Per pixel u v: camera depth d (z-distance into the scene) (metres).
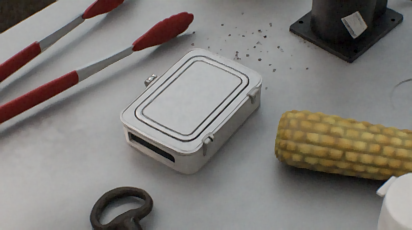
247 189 0.631
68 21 0.771
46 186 0.639
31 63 0.757
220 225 0.605
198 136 0.635
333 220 0.605
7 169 0.654
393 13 0.790
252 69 0.740
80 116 0.699
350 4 0.717
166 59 0.754
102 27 0.795
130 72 0.742
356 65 0.740
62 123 0.693
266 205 0.618
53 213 0.618
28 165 0.657
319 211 0.612
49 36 0.759
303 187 0.630
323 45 0.755
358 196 0.622
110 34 0.786
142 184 0.638
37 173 0.650
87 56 0.761
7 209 0.622
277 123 0.685
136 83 0.730
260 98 0.710
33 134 0.684
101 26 0.796
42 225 0.609
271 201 0.621
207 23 0.794
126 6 0.821
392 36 0.771
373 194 0.622
